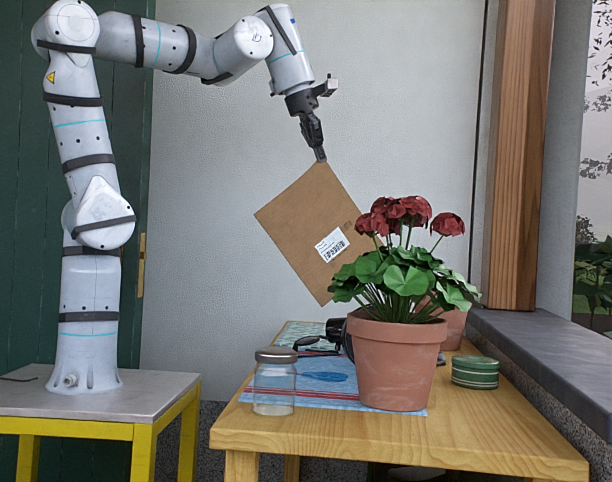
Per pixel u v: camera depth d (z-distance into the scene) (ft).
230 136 7.346
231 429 3.385
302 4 7.275
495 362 4.558
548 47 6.618
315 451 3.347
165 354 7.420
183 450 5.721
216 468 7.383
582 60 7.056
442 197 7.173
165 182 7.406
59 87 4.781
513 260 6.655
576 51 7.060
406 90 7.195
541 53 6.623
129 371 5.786
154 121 7.411
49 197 6.476
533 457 3.268
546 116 6.637
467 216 7.154
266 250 7.325
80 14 4.770
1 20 6.659
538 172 6.631
